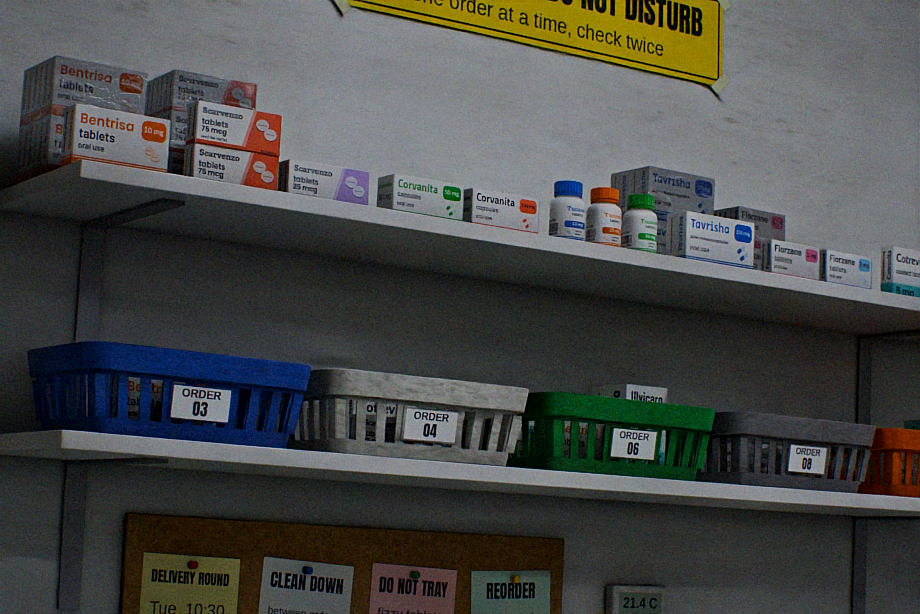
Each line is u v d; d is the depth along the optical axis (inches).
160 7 85.48
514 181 95.76
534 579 93.75
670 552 99.41
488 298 94.26
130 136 75.09
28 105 78.17
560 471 83.76
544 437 87.01
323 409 80.18
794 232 106.39
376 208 79.55
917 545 109.97
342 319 89.47
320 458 77.04
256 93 81.16
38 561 80.03
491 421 86.10
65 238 81.99
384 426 80.57
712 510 101.28
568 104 98.11
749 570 102.41
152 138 75.63
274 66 88.56
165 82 79.84
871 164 110.40
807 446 93.88
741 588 101.99
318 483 88.00
